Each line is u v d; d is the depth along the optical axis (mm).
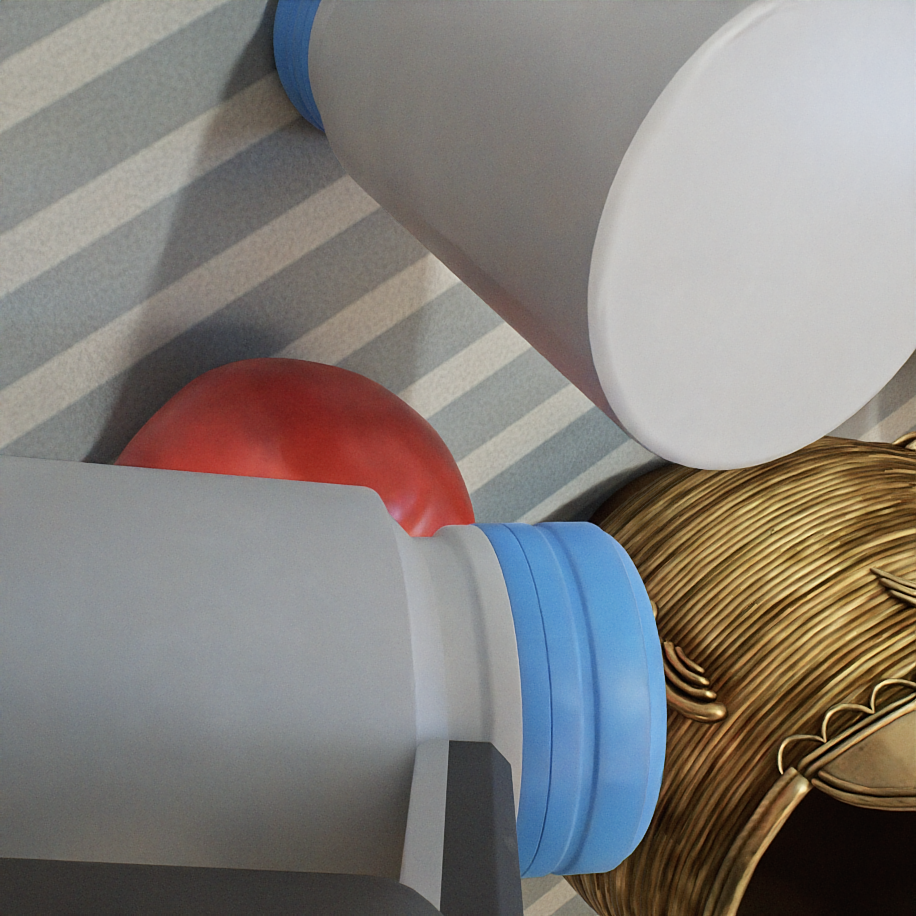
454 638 152
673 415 182
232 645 140
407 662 144
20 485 147
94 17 237
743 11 162
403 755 143
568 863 161
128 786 135
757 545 288
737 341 182
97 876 83
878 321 195
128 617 138
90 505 146
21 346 255
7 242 246
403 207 214
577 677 152
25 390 259
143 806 136
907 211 188
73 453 270
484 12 194
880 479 302
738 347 183
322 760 140
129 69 244
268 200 268
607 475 347
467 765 139
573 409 332
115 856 136
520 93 181
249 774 138
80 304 258
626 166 163
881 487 300
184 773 136
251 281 274
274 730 139
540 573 158
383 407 252
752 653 278
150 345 268
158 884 82
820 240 182
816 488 297
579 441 337
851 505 293
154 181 255
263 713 139
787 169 174
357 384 254
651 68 164
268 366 251
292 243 275
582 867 161
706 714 275
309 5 240
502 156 182
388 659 144
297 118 264
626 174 163
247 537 147
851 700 270
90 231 253
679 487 309
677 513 301
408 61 204
